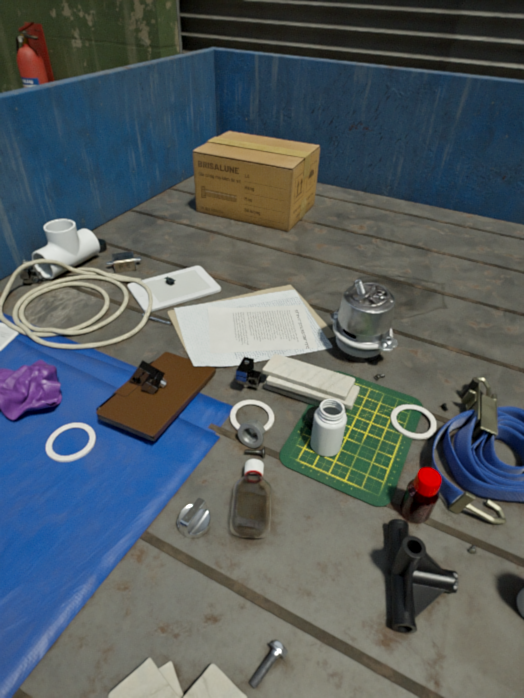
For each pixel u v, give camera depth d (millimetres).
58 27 2328
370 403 798
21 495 649
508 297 1071
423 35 1811
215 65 1542
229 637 521
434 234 1313
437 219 1391
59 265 1061
